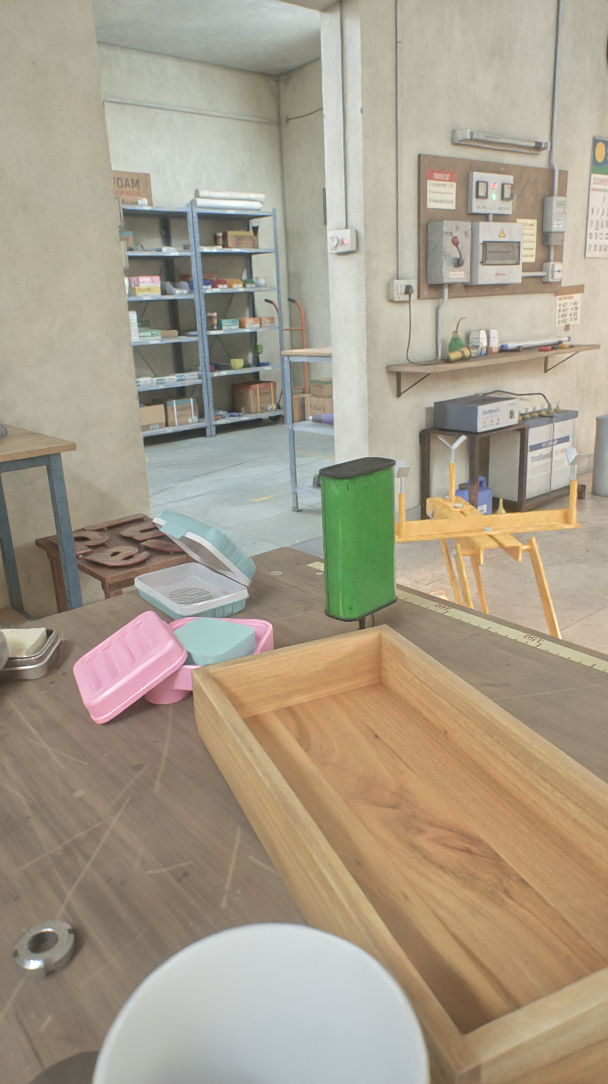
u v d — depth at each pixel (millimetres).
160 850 413
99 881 393
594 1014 256
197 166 6485
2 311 2281
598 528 3543
